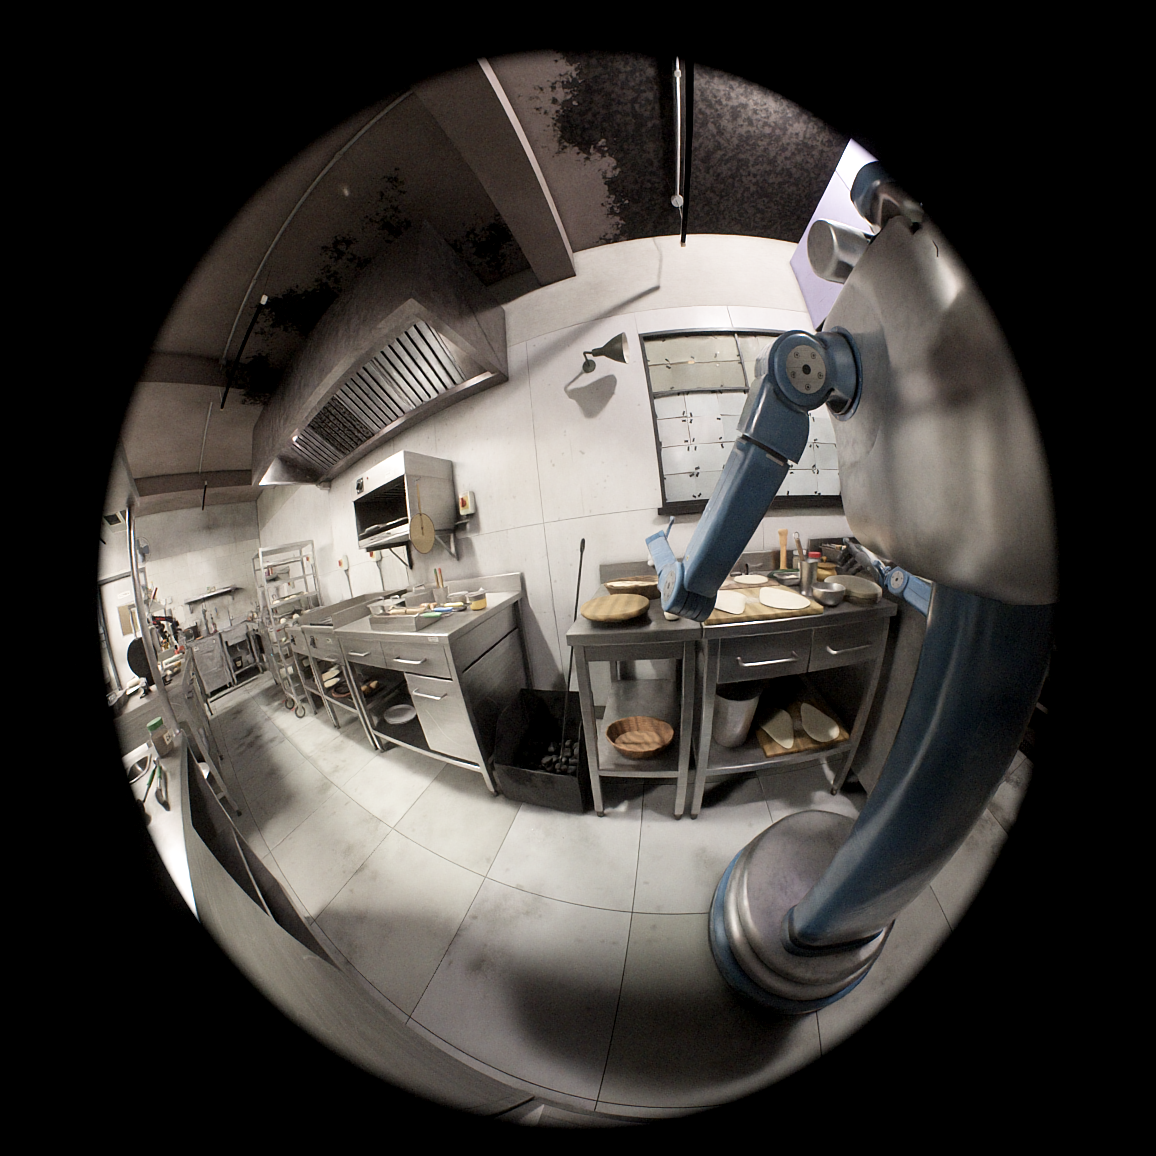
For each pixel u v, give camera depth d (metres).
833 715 0.868
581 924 0.585
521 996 0.342
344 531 2.064
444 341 1.113
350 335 0.713
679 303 1.095
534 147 0.402
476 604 1.295
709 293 1.031
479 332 1.080
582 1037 0.225
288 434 1.006
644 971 0.404
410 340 1.060
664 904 0.611
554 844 0.915
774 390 0.294
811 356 0.234
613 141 0.387
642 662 1.588
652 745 1.046
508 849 0.892
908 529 0.151
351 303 0.680
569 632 0.867
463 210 0.672
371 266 0.617
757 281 0.920
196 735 0.443
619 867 0.786
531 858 0.852
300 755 1.232
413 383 1.320
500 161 0.390
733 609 0.761
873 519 0.242
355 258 0.658
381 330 0.710
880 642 0.603
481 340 1.106
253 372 0.825
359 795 1.058
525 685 1.686
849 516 0.317
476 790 1.214
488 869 0.793
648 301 1.134
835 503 1.085
